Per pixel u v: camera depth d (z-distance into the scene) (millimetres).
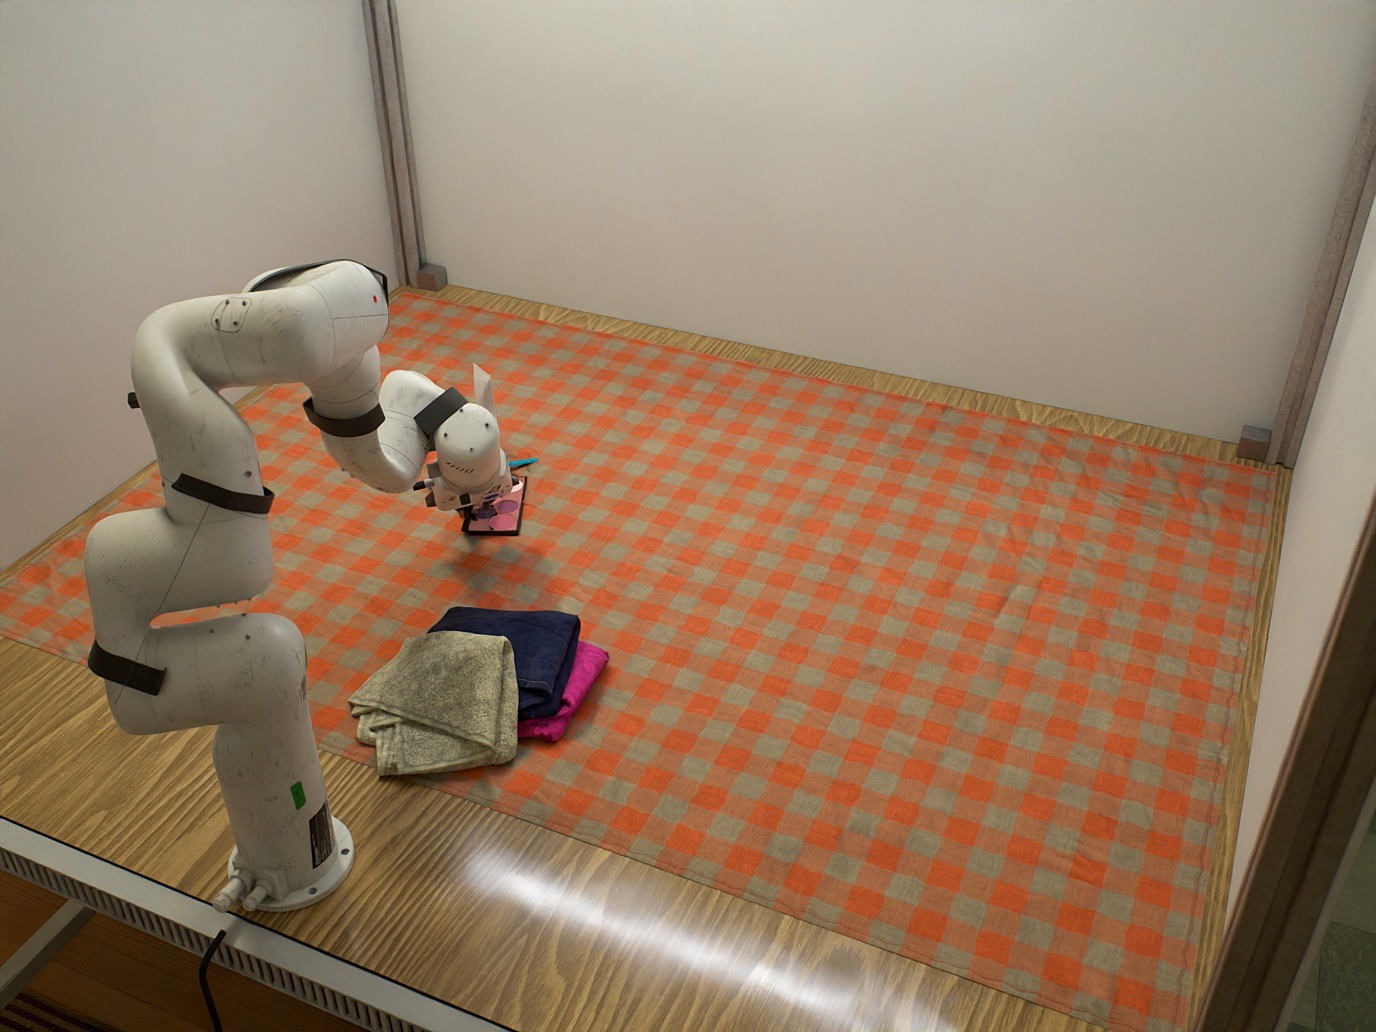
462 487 1648
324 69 2193
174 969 2225
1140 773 1497
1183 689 1606
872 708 1587
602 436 2083
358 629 1715
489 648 1535
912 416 2119
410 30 2275
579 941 1327
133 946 2263
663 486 1969
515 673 1545
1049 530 1869
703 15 2045
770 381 2214
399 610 1745
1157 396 2058
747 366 2256
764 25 2013
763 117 2090
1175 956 1303
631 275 2345
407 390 1560
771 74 2049
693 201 2218
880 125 2019
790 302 2241
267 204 2142
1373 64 1708
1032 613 1724
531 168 2317
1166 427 2078
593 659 1611
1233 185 1854
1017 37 1871
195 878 1396
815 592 1764
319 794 1341
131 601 1189
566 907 1360
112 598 1181
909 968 1297
